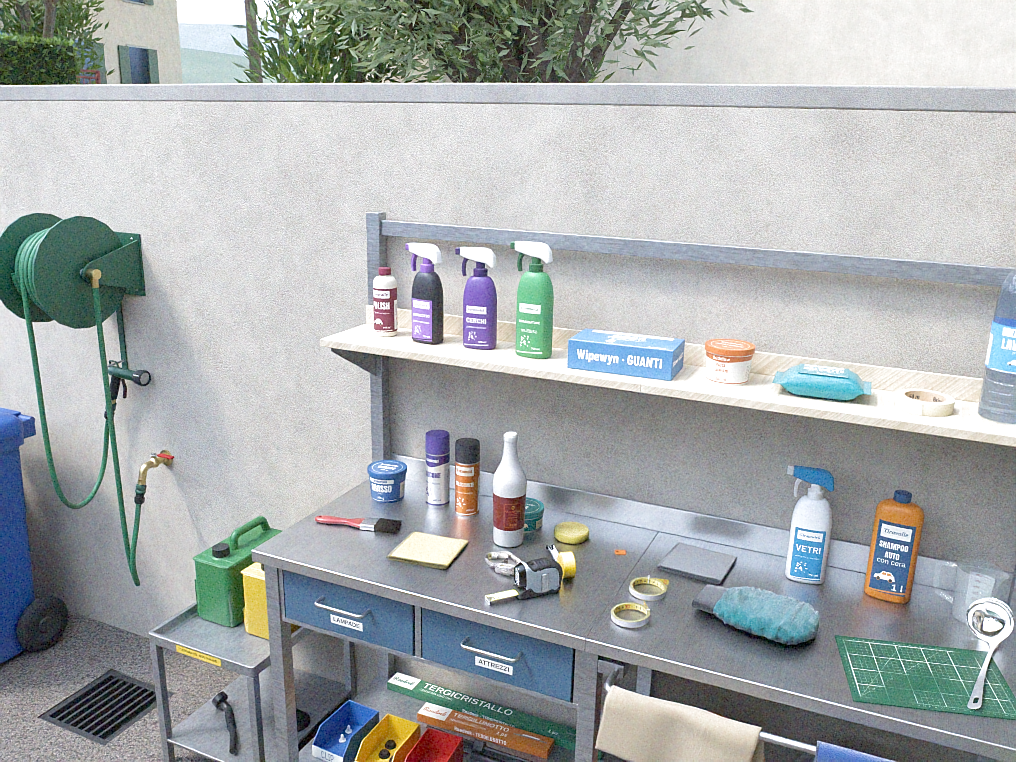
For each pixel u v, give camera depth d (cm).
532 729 245.4
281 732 225.7
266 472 278.0
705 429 214.3
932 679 164.7
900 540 188.0
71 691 291.5
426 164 228.0
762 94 190.2
